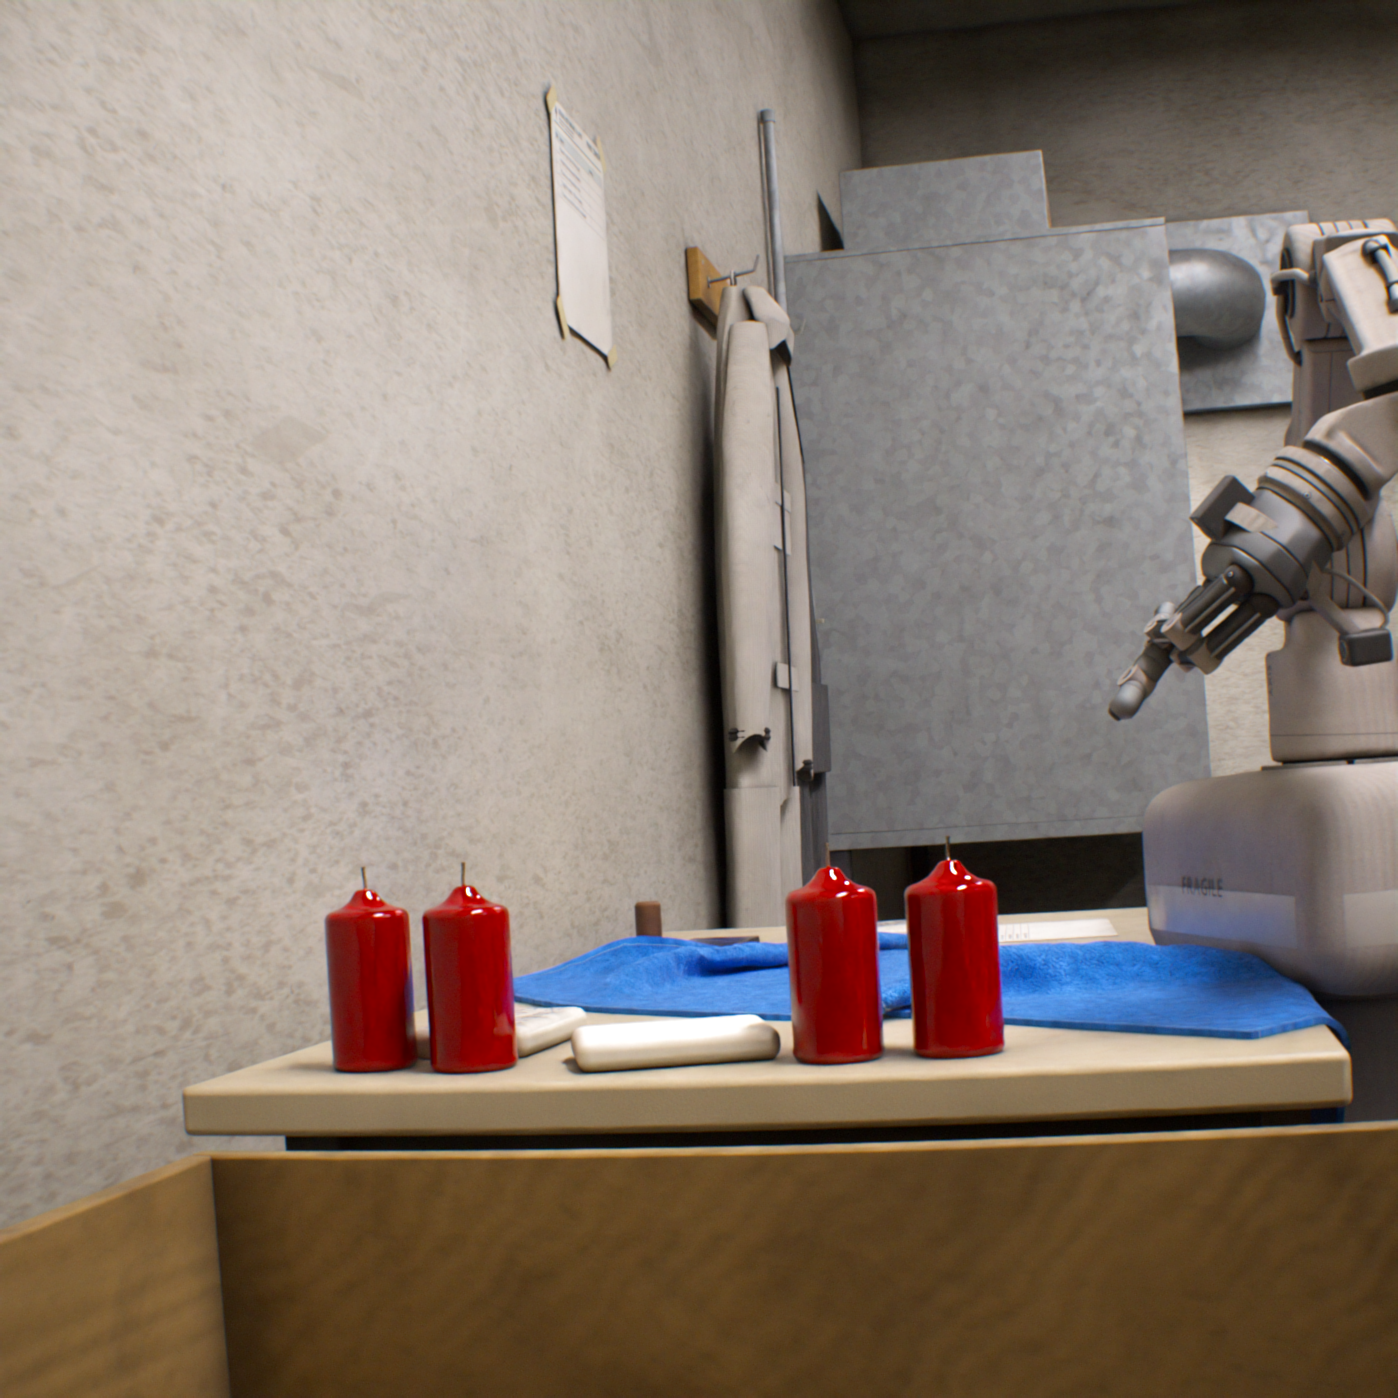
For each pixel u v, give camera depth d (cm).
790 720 279.8
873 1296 76.1
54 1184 100.2
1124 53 509.6
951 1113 95.6
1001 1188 75.1
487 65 190.5
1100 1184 74.3
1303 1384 72.3
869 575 363.3
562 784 200.4
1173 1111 93.4
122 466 113.5
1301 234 118.6
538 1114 100.2
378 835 149.9
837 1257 76.4
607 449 228.0
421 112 170.1
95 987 106.4
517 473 192.2
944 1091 95.7
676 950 145.7
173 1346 77.3
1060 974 123.4
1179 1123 98.2
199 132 125.8
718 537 275.5
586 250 222.7
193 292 124.0
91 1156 104.2
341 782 143.5
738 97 334.9
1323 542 99.6
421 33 171.2
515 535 190.2
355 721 147.0
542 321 204.4
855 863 410.1
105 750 109.5
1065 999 119.1
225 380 128.1
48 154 106.4
